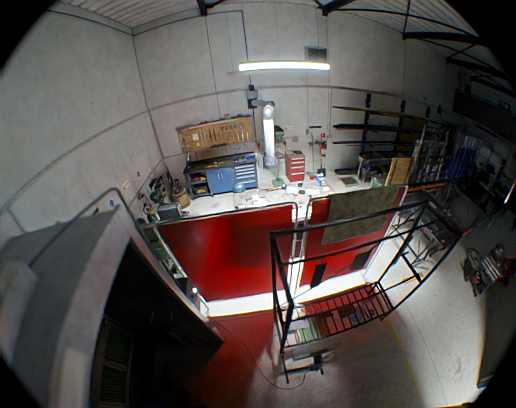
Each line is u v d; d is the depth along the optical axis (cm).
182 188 480.1
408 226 350.5
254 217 159.5
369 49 330.2
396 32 276.0
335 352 194.6
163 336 202.6
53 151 124.7
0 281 23.3
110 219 67.9
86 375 27.6
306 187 359.5
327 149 532.7
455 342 131.1
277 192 355.3
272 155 310.0
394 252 305.3
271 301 272.9
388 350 174.0
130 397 115.2
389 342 182.8
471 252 242.2
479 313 138.5
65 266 47.0
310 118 466.3
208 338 214.2
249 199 344.6
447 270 237.2
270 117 267.6
